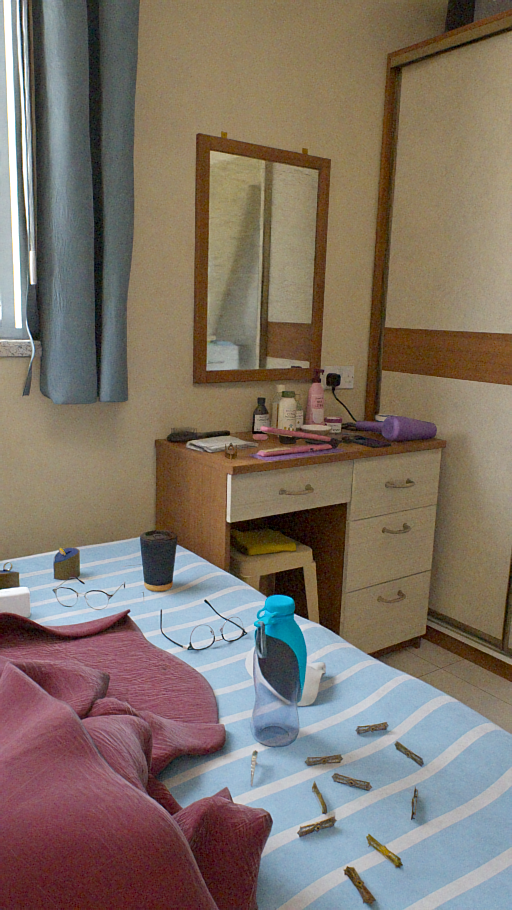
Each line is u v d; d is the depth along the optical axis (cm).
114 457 215.4
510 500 228.2
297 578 242.5
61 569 173.2
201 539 204.3
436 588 256.6
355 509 219.2
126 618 152.1
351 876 84.7
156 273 212.5
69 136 176.0
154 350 216.7
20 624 142.9
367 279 262.6
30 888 63.7
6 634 142.7
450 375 242.5
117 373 194.5
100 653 137.0
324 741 112.0
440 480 250.5
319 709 121.0
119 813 69.6
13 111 185.8
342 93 240.5
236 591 167.8
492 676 236.0
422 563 243.3
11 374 192.8
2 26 180.6
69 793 72.0
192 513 207.1
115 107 180.7
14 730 90.6
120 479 217.9
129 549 194.5
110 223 186.4
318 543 231.7
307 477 205.1
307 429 234.5
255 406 243.0
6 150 186.5
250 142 223.1
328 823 93.1
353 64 241.0
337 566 225.2
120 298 190.2
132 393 215.0
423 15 255.2
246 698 123.8
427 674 235.9
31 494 202.2
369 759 107.8
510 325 222.2
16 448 197.3
